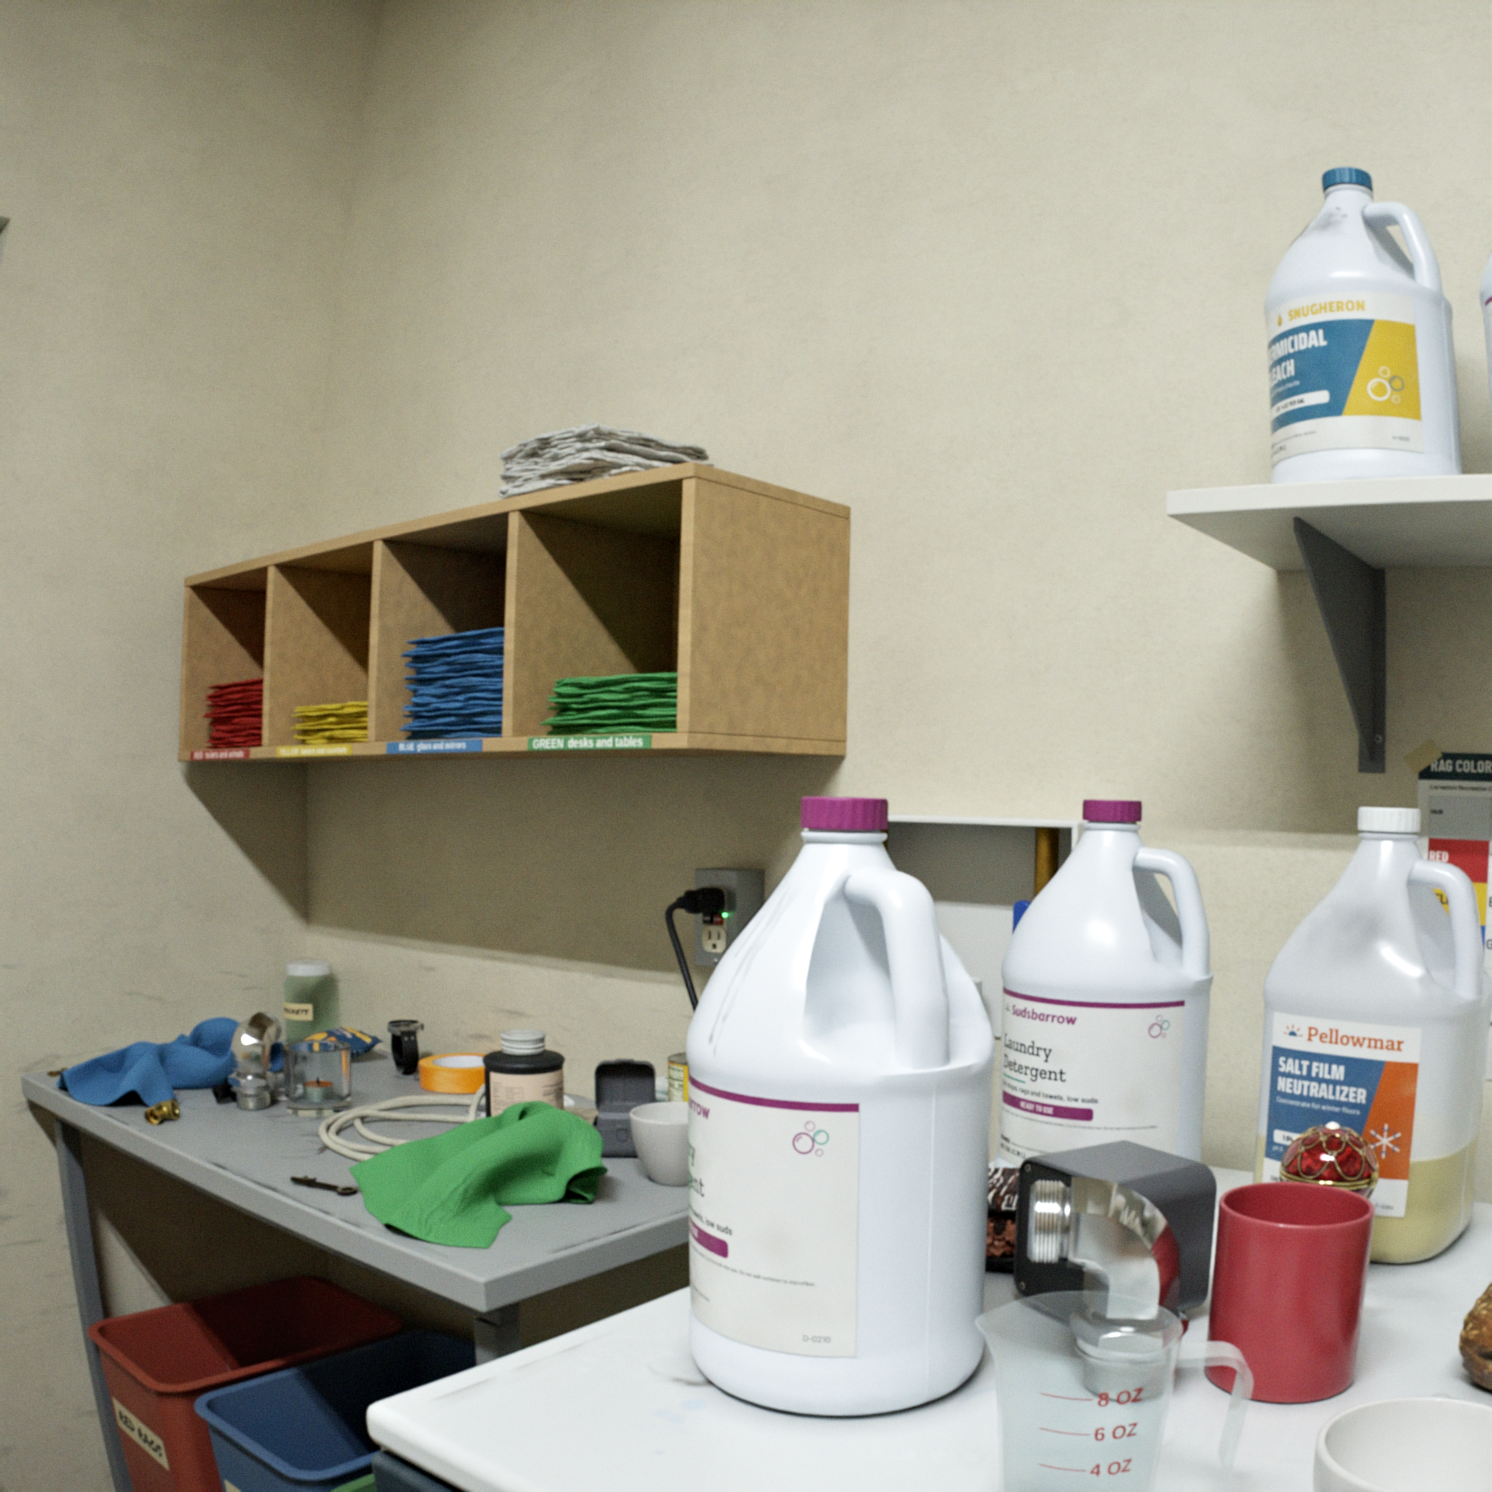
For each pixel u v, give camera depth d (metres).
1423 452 0.922
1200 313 1.194
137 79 1.587
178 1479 1.515
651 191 1.577
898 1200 0.626
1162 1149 0.938
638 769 1.623
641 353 1.594
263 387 1.893
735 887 1.483
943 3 1.322
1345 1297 0.637
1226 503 0.935
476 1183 1.195
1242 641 1.198
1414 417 0.919
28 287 1.528
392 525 1.490
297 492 1.971
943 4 1.322
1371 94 1.070
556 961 1.721
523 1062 1.419
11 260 1.494
